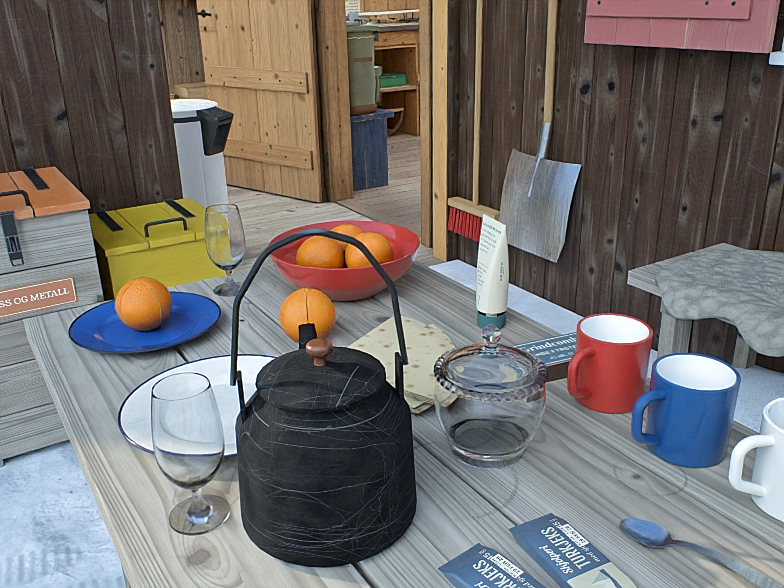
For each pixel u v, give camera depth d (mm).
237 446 622
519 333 1011
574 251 2771
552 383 885
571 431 790
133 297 991
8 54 2236
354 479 583
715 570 602
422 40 3254
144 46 2428
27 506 1849
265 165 4490
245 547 638
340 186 4343
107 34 2360
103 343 985
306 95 4110
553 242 2715
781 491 642
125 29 2382
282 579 603
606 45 2436
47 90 2320
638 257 2519
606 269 2654
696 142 2233
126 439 795
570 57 2579
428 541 640
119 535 656
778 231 2074
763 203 2095
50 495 1887
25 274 1874
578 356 785
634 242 2520
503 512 682
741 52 2052
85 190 2472
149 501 698
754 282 1847
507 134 2941
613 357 791
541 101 2745
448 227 3299
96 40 2349
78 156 2427
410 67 6023
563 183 2651
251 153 4504
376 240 1102
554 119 2716
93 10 2318
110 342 1003
